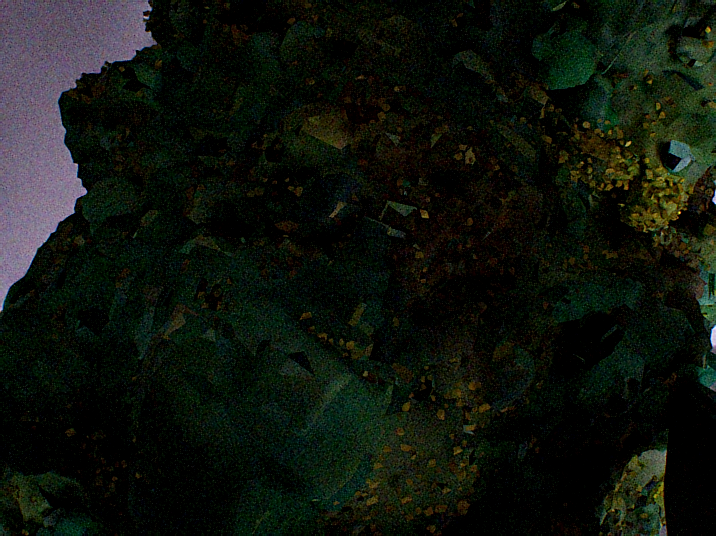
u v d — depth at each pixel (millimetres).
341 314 132
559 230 150
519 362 134
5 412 147
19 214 343
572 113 155
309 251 136
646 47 154
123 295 140
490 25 156
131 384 138
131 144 150
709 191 158
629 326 141
